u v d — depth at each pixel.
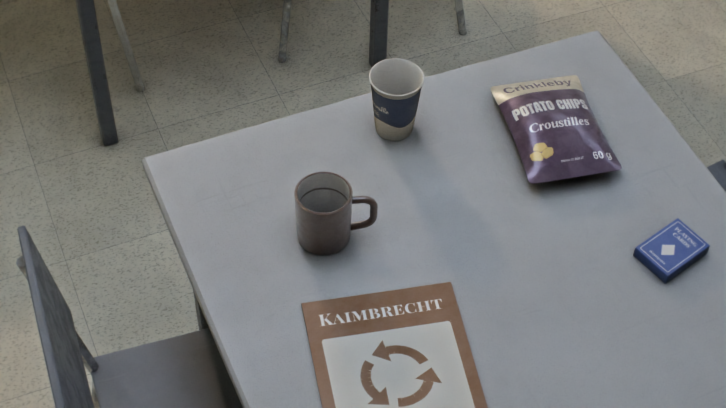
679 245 1.776
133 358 1.992
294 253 1.777
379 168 1.886
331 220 1.713
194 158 1.892
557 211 1.838
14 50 3.123
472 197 1.853
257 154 1.900
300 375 1.645
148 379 1.967
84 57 3.109
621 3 3.289
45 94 3.021
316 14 3.228
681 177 1.888
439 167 1.890
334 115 1.957
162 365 1.985
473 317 1.711
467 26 3.210
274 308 1.714
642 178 1.885
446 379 1.641
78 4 2.577
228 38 3.162
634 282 1.755
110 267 2.680
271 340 1.680
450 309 1.715
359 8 3.247
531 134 1.880
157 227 2.755
